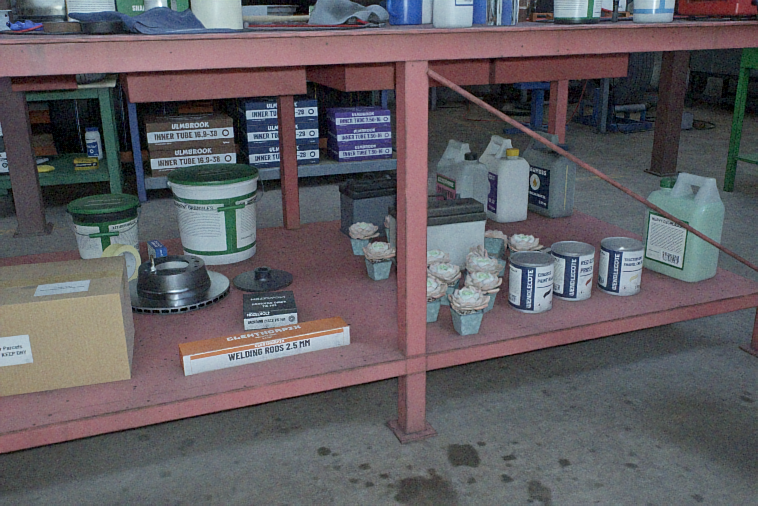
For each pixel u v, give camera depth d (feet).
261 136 12.661
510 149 8.296
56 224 11.041
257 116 12.536
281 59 4.274
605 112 18.116
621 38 5.056
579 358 6.606
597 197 12.175
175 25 4.715
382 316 5.914
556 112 9.110
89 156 12.474
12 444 4.387
